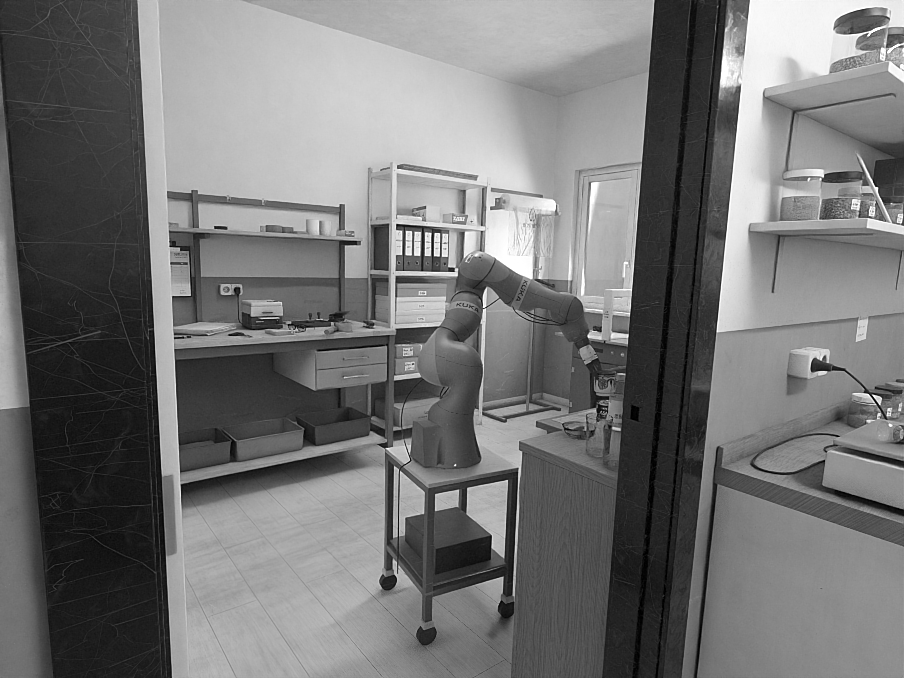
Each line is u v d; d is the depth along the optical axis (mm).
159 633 527
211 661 1813
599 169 4854
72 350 453
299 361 3388
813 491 1085
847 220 1023
